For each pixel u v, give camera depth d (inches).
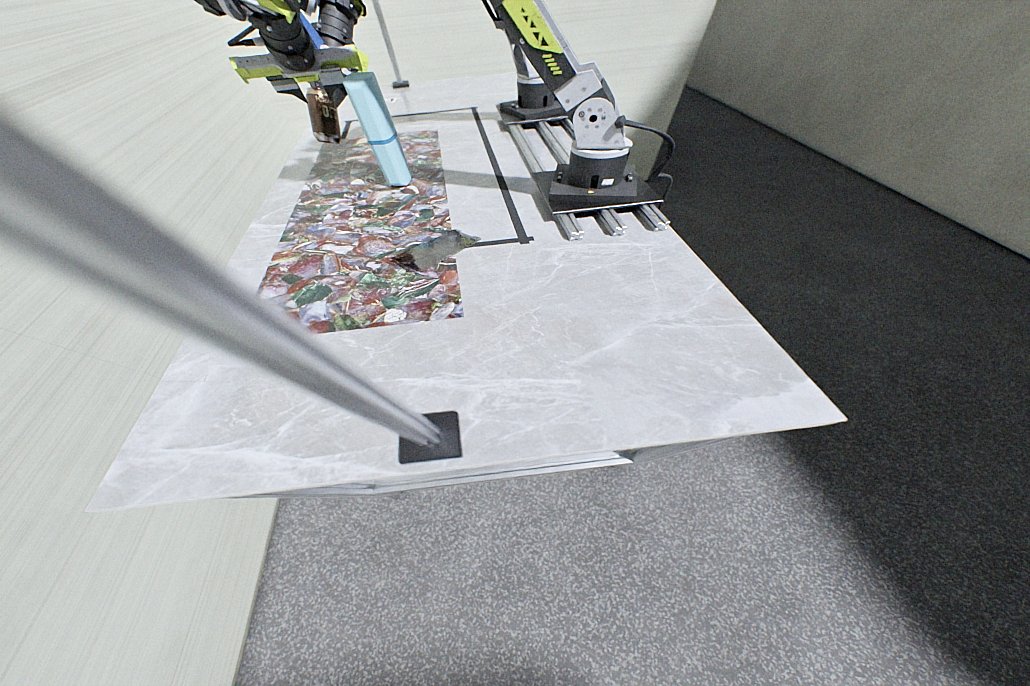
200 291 3.39
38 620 18.99
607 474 38.74
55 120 24.89
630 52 56.70
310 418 14.12
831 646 28.61
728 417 12.97
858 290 54.51
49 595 19.61
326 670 29.67
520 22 15.03
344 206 25.59
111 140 28.67
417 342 16.43
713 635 29.51
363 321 17.54
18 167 2.32
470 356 15.67
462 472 31.65
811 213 68.96
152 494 12.49
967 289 53.16
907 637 28.66
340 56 20.28
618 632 30.03
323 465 12.78
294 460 12.98
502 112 34.24
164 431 14.17
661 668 28.42
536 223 22.48
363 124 22.26
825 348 47.81
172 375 16.09
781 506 35.54
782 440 39.94
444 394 14.45
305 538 36.49
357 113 21.68
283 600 33.10
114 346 25.65
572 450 12.54
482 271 19.61
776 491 36.48
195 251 3.43
